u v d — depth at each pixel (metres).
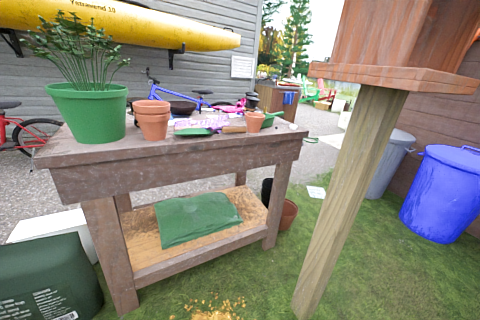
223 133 0.838
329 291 1.105
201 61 2.705
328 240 0.728
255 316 0.958
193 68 2.691
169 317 0.919
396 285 1.179
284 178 1.088
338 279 1.176
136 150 0.631
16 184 1.652
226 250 1.096
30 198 1.522
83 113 0.558
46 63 1.987
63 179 0.572
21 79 1.948
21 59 1.894
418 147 1.903
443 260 1.384
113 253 0.753
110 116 0.604
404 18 0.364
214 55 2.758
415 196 1.588
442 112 1.721
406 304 1.084
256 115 0.922
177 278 1.085
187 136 0.760
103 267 0.756
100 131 0.605
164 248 0.999
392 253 1.395
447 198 1.392
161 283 1.053
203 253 1.010
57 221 0.972
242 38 2.857
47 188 1.646
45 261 0.694
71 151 0.561
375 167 0.620
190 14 2.420
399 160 1.788
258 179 2.120
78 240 0.745
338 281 1.164
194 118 1.004
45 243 0.696
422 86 0.349
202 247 1.035
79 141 0.612
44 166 0.530
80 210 1.052
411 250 1.437
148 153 0.654
